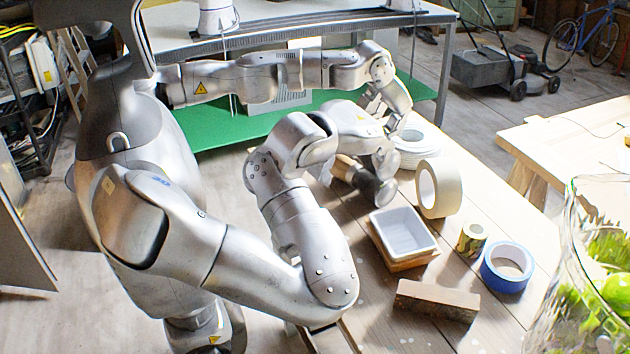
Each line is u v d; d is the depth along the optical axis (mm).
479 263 653
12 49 1847
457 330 545
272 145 423
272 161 418
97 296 1502
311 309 347
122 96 374
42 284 1396
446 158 723
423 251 621
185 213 317
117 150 354
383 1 2371
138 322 1414
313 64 564
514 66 2922
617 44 4070
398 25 2021
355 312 583
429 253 632
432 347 525
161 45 1691
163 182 332
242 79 561
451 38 2268
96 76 365
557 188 969
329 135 457
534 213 753
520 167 1352
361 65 567
